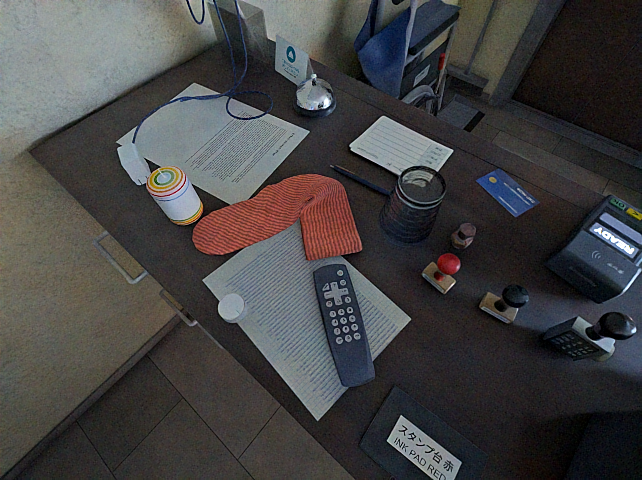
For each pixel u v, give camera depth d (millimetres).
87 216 764
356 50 968
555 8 1489
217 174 545
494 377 375
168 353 1266
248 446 1102
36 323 818
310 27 988
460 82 1975
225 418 1146
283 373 381
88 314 936
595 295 407
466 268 446
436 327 406
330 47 1115
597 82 1671
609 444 298
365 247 467
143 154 573
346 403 364
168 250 471
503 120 1913
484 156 553
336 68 1210
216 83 676
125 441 1117
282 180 526
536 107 1941
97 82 626
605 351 334
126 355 1187
